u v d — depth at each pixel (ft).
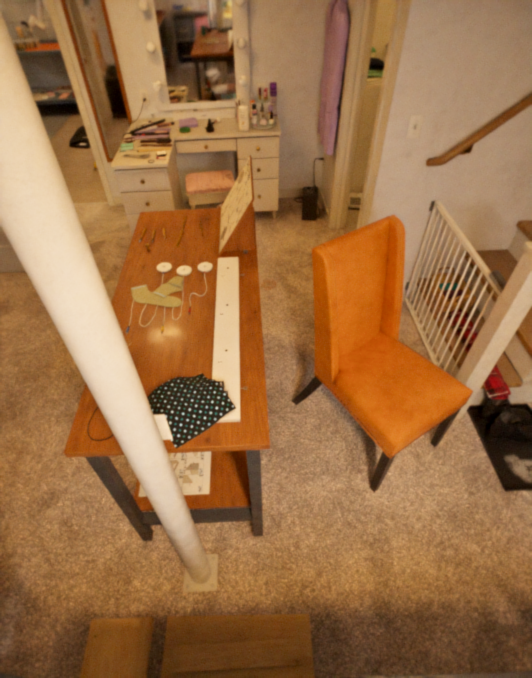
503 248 8.400
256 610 5.309
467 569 5.543
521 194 7.540
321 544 5.833
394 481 6.434
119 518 6.197
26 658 5.052
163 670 4.876
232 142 10.381
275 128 10.356
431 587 5.413
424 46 5.846
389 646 4.997
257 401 4.159
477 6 5.532
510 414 6.600
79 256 1.758
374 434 5.539
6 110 1.308
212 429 3.951
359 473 6.547
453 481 6.398
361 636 5.076
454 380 5.802
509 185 7.407
